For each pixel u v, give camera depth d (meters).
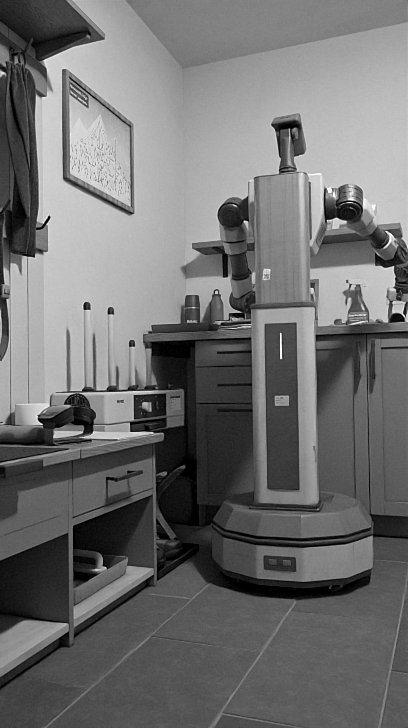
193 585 2.077
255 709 1.285
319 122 3.292
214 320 3.357
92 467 1.722
